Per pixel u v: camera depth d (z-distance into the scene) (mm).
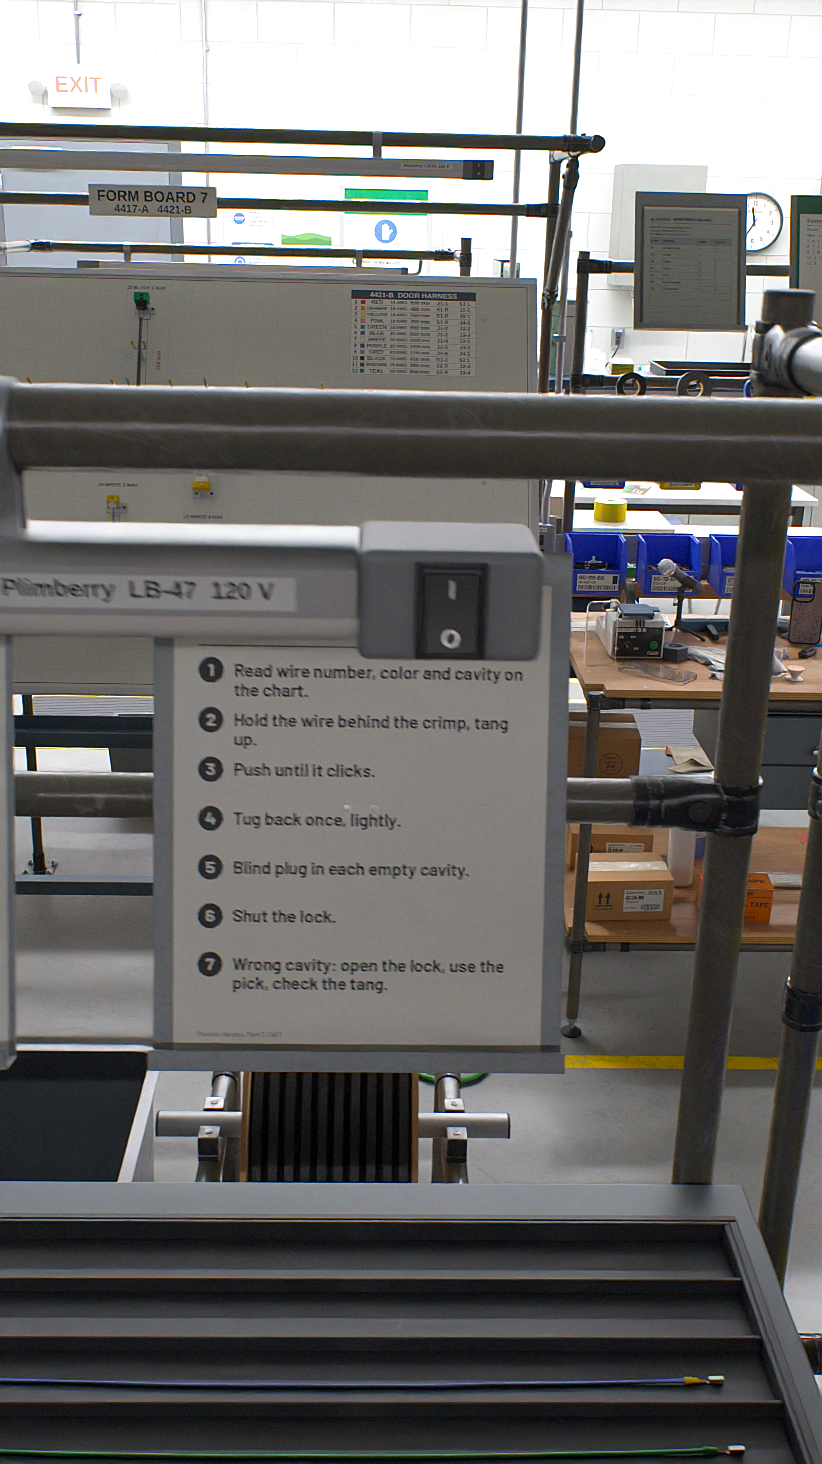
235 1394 767
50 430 445
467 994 832
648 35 7559
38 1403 746
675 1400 757
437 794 821
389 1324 817
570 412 450
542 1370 787
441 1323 819
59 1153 1913
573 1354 799
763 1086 3143
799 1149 1111
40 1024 3315
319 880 824
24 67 7548
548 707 819
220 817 819
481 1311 829
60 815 857
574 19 7525
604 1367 790
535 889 828
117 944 3682
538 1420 755
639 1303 838
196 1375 778
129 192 3315
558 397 455
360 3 7477
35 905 3877
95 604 454
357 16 7498
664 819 860
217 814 819
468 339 3284
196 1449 732
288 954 827
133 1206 915
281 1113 1481
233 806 819
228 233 7855
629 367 3793
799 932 1053
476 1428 749
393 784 820
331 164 2706
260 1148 1465
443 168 2712
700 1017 914
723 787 857
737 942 896
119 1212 909
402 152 7731
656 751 4539
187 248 3839
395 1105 1489
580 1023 3372
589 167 7778
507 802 823
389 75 7599
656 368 3912
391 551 451
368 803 821
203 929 824
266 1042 831
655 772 4367
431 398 452
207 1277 836
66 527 476
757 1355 801
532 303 3302
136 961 3602
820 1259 2623
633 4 7506
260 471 456
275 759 817
